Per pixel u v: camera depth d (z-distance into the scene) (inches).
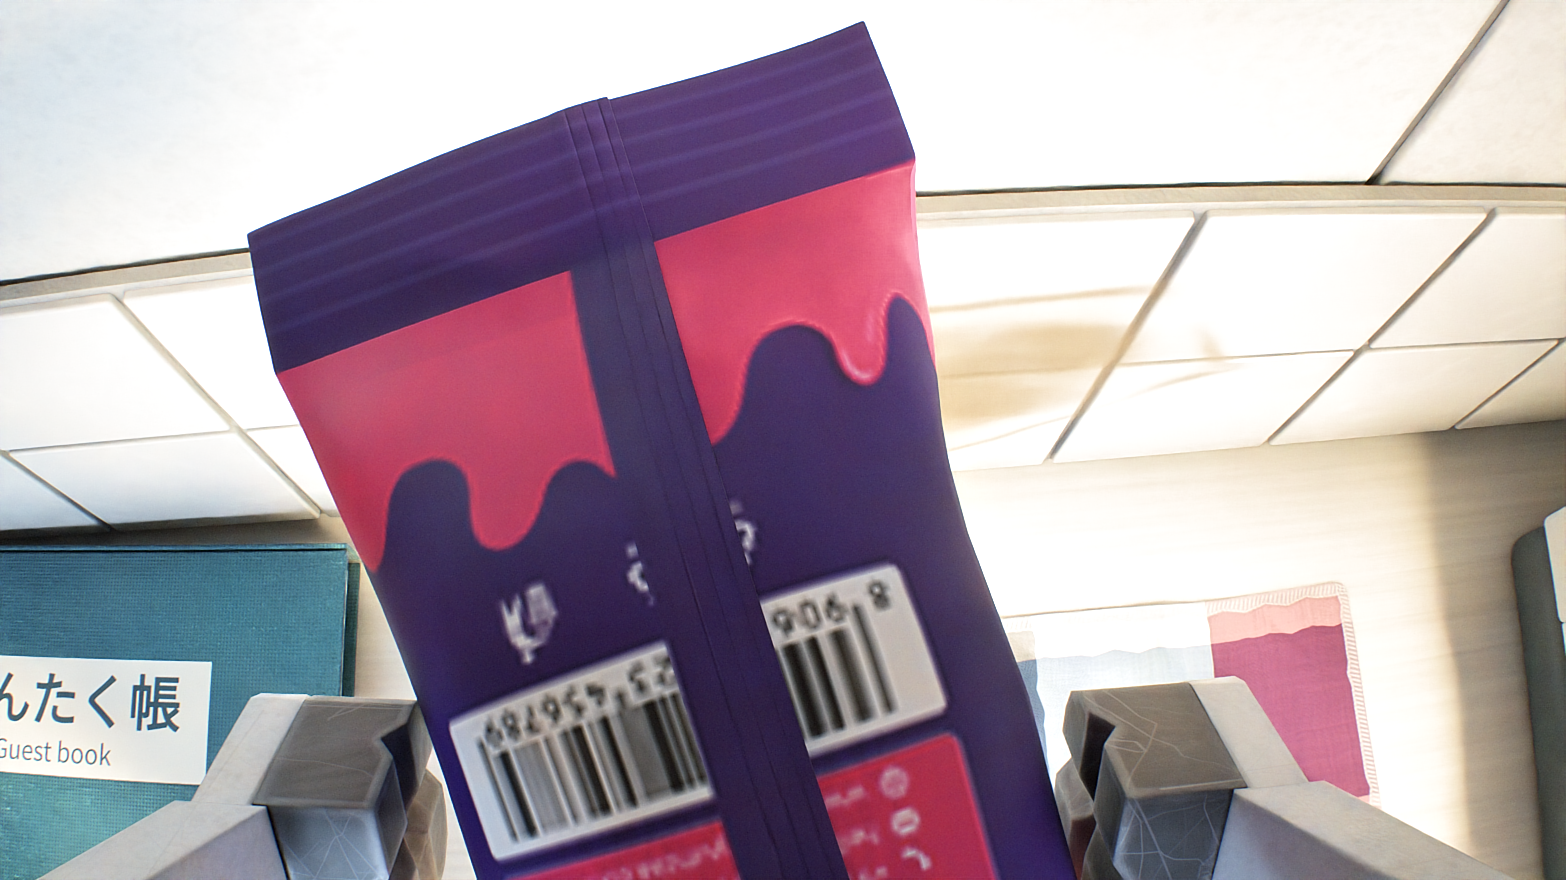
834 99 4.16
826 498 3.42
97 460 13.22
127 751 14.09
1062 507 16.27
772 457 3.45
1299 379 14.22
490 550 3.45
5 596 14.77
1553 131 9.81
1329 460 16.59
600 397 3.57
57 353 10.65
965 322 12.03
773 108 4.18
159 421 12.39
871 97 4.14
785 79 4.20
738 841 3.10
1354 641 15.62
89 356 10.80
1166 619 15.67
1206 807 3.32
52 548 15.04
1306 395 14.76
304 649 14.69
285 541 15.85
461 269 4.09
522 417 3.62
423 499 3.61
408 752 3.68
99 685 14.38
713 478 3.37
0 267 9.72
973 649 3.43
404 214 4.12
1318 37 8.55
